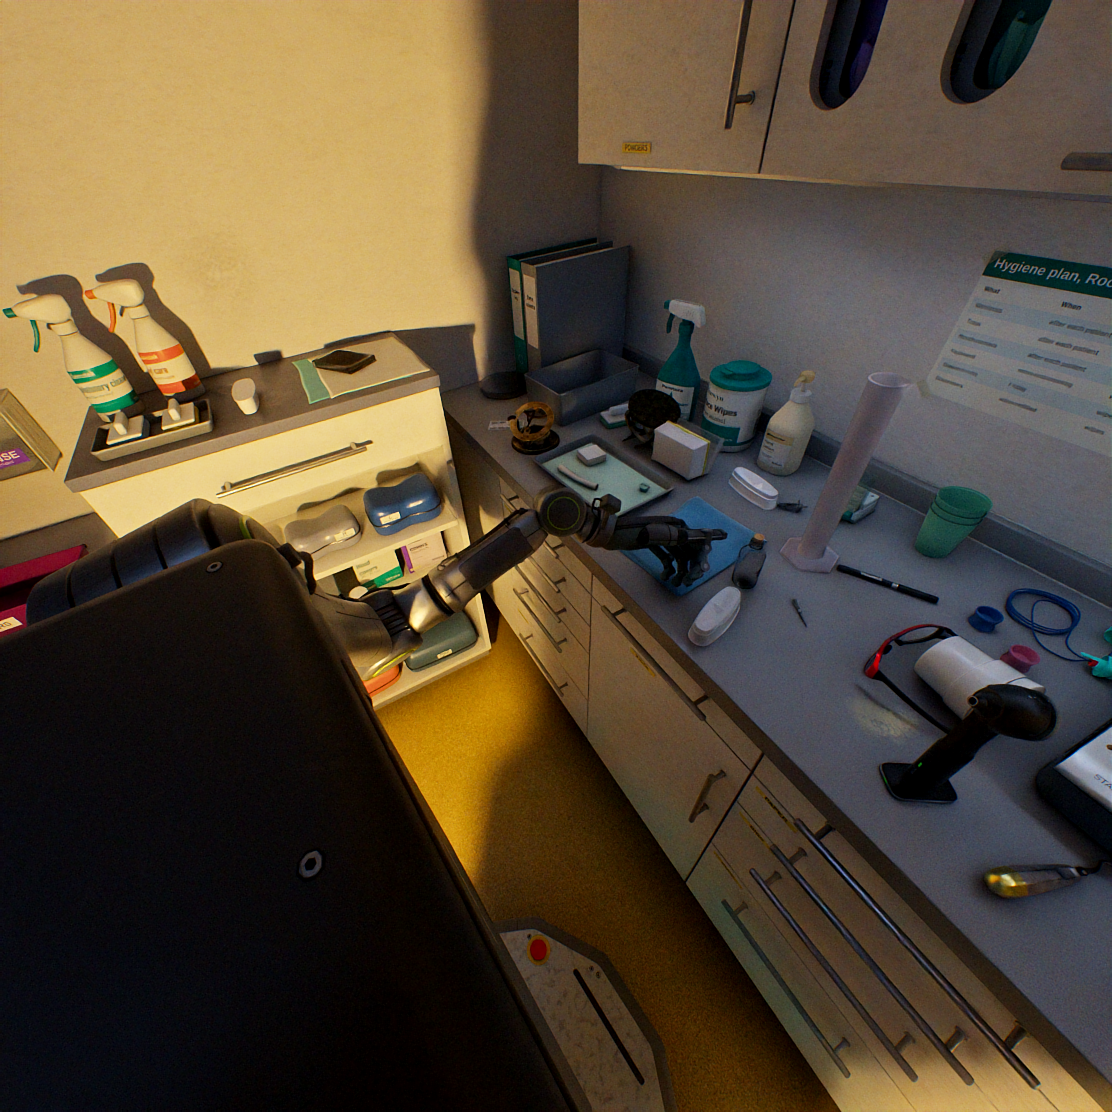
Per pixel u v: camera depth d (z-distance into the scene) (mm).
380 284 1195
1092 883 481
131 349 1036
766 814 732
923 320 794
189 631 146
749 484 948
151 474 885
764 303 1028
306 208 1042
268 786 110
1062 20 375
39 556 1067
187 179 931
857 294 866
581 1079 842
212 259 1016
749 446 1101
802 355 998
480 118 1099
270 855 99
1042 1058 465
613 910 1222
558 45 1091
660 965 1138
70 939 91
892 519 888
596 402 1244
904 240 776
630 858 1302
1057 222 628
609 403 1272
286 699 126
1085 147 389
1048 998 425
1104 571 702
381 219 1119
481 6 991
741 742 717
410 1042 78
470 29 1004
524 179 1215
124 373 1054
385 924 90
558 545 1027
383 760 123
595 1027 888
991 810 534
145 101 851
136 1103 75
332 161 1018
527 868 1303
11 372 967
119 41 801
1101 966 437
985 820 527
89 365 911
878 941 614
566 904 1238
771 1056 1019
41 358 976
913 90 464
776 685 663
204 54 853
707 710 769
